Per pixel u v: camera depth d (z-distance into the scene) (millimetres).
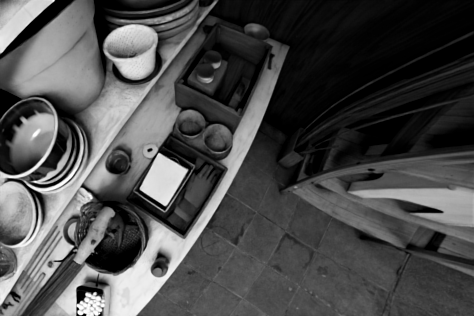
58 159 315
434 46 801
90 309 706
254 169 1746
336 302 1269
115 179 1033
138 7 390
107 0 436
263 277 1435
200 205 874
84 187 1058
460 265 1079
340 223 1391
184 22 396
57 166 323
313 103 1215
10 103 509
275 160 1712
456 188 780
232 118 829
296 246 1431
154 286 839
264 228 1569
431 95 914
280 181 1644
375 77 916
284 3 860
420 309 1223
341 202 1290
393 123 1051
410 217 944
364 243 1329
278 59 1006
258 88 989
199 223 880
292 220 1509
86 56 327
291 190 1427
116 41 408
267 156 1744
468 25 756
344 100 1060
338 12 800
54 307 905
